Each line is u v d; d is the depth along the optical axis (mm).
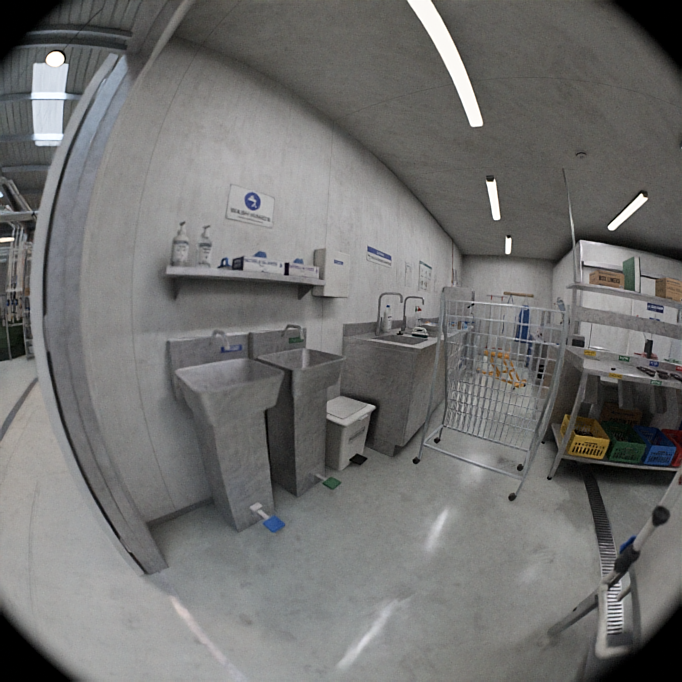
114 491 492
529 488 1163
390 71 888
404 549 894
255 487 1016
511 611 389
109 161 522
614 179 981
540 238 3316
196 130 774
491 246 4618
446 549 854
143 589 421
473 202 2700
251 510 977
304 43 678
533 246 3868
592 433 1293
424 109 1212
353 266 1938
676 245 992
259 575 705
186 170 813
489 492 1227
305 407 1247
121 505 502
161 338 887
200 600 492
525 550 697
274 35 591
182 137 737
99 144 333
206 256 895
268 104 1020
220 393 761
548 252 3948
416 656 313
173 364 900
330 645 395
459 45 550
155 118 595
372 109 1303
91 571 344
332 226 1670
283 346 1403
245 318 1232
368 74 938
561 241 3098
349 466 1629
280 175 1235
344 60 825
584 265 2366
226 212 1030
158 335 875
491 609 441
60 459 887
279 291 1389
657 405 766
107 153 453
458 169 1983
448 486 1357
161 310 873
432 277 3691
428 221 3349
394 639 409
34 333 313
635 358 1064
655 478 581
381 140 1718
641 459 701
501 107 944
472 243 4692
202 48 551
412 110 1251
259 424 1015
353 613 550
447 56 625
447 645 332
